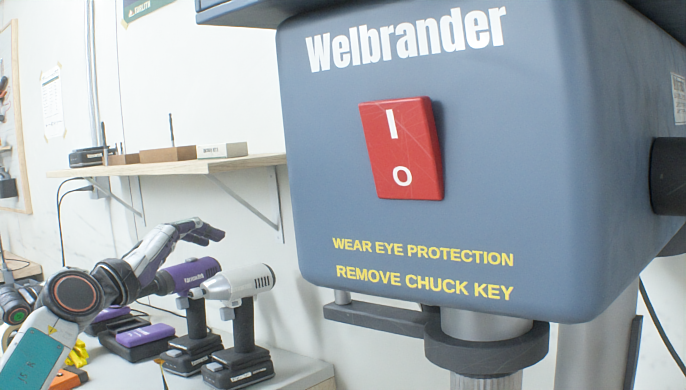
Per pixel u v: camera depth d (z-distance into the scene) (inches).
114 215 63.21
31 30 75.55
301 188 11.76
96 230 67.75
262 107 42.57
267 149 43.06
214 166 34.11
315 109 11.08
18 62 81.36
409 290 10.42
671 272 24.92
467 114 8.90
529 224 8.54
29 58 77.17
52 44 69.72
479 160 8.93
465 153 9.08
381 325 13.91
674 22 12.50
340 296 15.03
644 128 9.86
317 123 11.11
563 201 8.09
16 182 86.81
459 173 9.23
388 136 9.67
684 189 9.65
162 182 54.31
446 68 8.97
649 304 22.15
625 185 8.78
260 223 45.26
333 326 41.98
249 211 45.91
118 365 43.57
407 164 9.63
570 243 8.14
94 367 43.07
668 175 9.83
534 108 8.11
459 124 9.04
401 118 9.35
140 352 44.20
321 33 10.59
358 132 10.48
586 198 7.93
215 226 49.53
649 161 10.21
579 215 8.00
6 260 92.43
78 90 65.06
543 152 8.16
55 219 78.06
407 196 9.88
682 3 10.14
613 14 8.49
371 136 9.91
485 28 8.33
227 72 44.63
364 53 10.00
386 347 38.84
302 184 11.71
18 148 82.95
